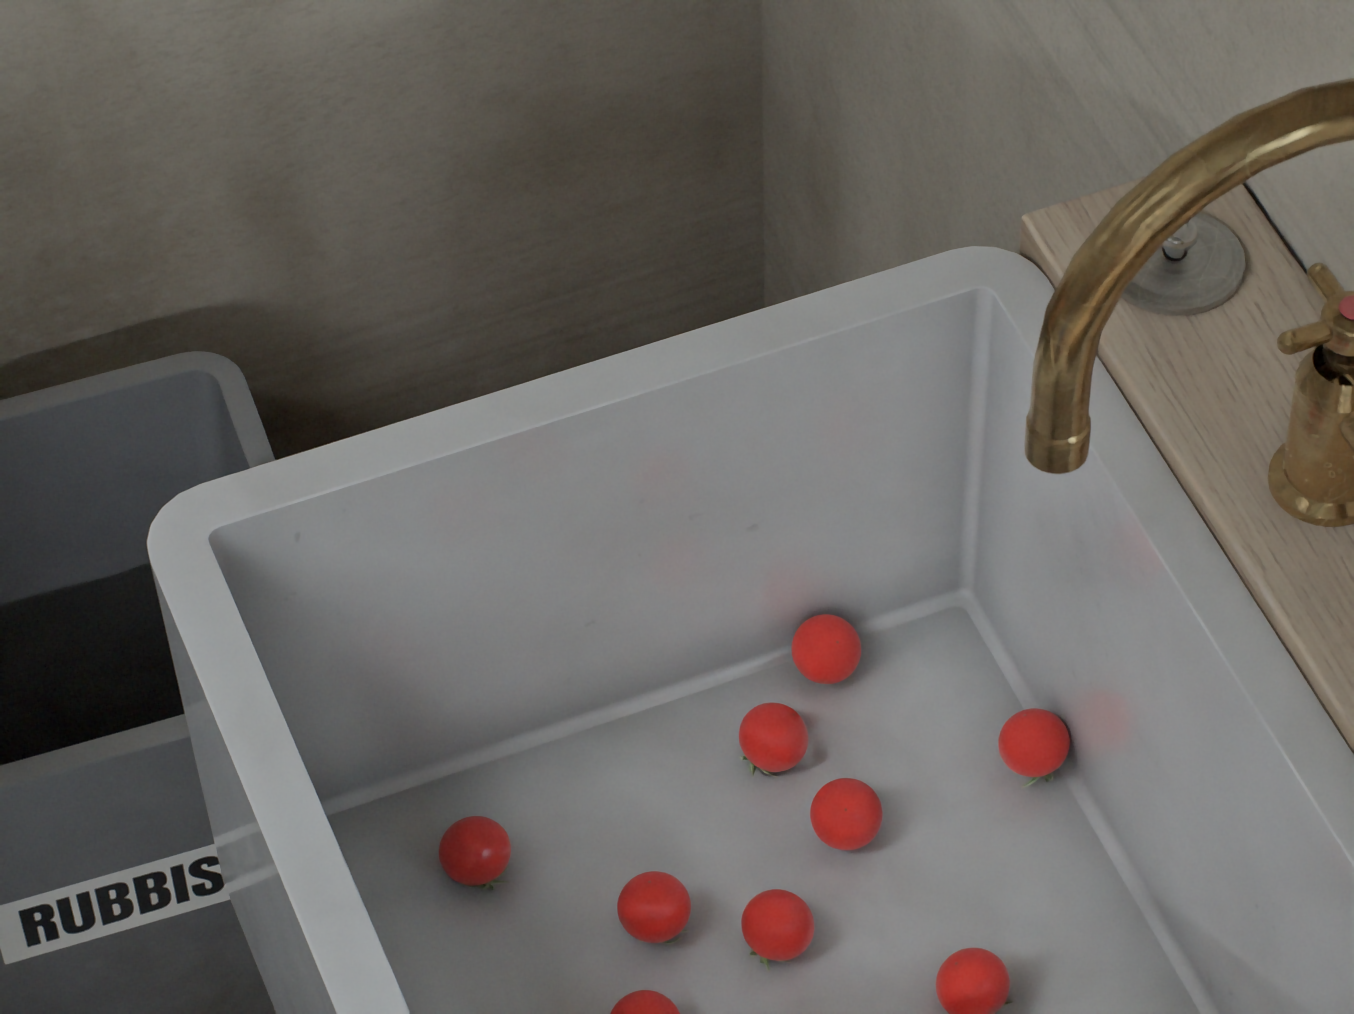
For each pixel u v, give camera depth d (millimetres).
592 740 2014
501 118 2599
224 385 2511
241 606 1857
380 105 2548
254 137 2526
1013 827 1973
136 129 2482
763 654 2041
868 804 1944
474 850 1931
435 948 1935
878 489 1980
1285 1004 1805
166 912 2492
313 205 2591
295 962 1750
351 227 2620
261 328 2657
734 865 1962
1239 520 1786
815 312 1887
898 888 1952
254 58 2477
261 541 1830
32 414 2503
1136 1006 1905
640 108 2643
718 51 2632
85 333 2596
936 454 1977
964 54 2264
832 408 1920
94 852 2416
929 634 2053
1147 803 1903
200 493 1823
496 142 2614
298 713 1931
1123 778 1926
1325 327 1708
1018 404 1908
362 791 1993
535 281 2727
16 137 2448
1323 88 1451
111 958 2514
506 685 1978
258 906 1841
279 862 1689
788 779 1995
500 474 1860
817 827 1949
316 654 1904
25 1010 2528
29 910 2440
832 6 2471
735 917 1943
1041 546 1938
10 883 2412
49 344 2591
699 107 2664
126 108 2466
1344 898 1698
